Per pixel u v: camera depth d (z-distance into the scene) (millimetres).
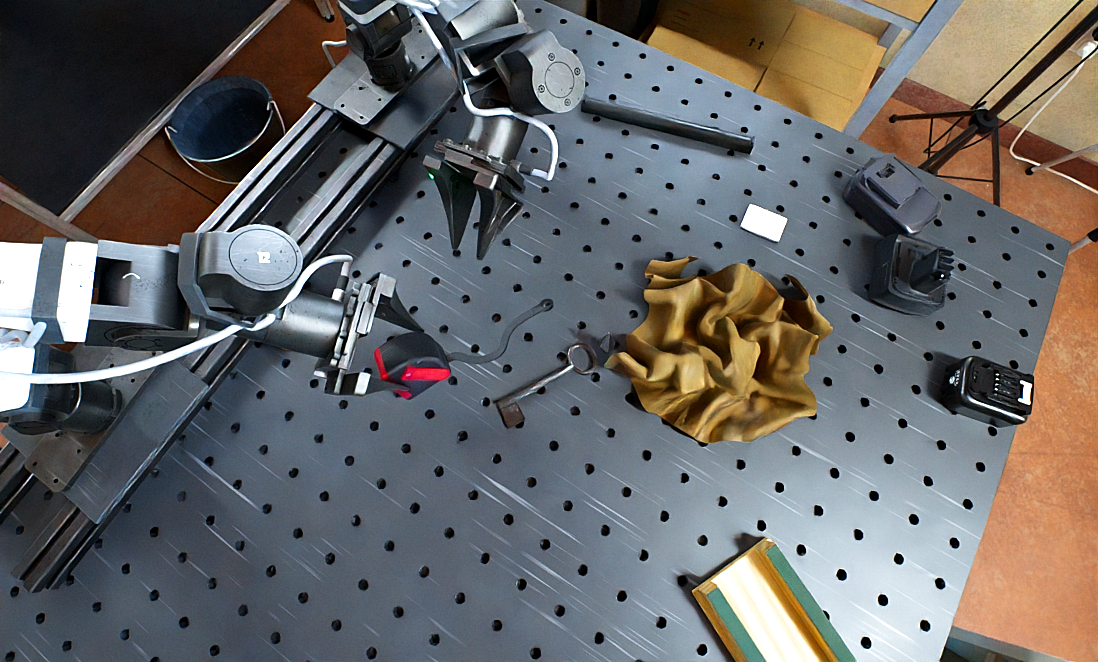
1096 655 1217
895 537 615
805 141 813
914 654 572
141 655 593
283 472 663
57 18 1765
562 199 789
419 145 831
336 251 770
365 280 752
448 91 808
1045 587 1275
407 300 740
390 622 600
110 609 611
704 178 794
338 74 828
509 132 541
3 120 1612
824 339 702
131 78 1651
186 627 603
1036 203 1655
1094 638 1230
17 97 1643
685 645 584
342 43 829
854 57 1557
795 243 753
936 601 589
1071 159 1636
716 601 559
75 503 610
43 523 647
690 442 661
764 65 1553
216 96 1659
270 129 1592
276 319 459
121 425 642
